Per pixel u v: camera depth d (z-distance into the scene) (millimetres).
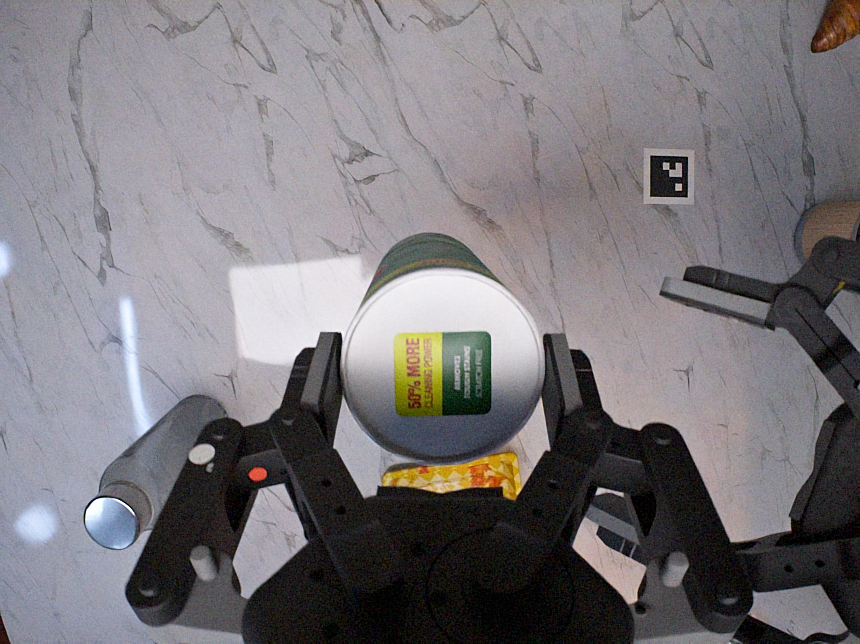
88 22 578
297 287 628
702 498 146
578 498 147
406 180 622
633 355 661
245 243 619
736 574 128
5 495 635
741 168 643
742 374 673
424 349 202
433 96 613
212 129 602
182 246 615
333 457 152
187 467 155
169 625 126
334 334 204
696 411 675
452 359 203
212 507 146
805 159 647
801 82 635
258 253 621
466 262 226
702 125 634
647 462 158
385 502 148
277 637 119
